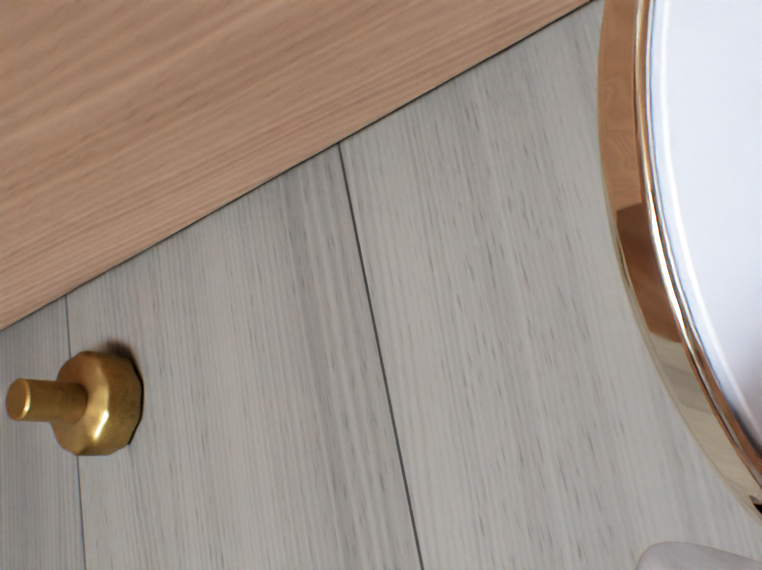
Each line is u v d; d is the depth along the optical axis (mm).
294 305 266
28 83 203
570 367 206
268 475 261
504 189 225
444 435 225
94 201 267
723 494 181
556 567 201
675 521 186
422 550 224
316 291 261
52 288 329
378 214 251
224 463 274
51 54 194
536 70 225
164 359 300
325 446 249
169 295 304
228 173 266
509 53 231
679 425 188
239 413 273
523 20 216
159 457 294
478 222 229
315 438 252
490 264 224
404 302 240
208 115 231
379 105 243
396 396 236
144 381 305
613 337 201
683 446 187
